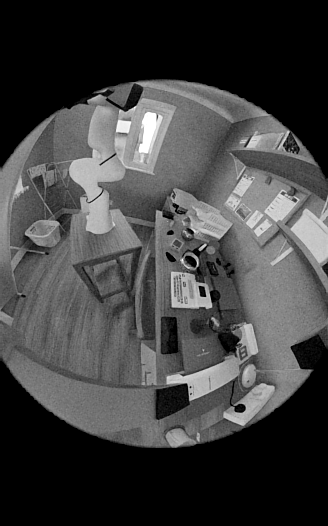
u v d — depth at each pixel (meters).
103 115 0.105
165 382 0.224
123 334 0.834
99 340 0.722
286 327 0.260
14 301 0.466
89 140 0.172
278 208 0.362
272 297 0.389
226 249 0.814
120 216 0.684
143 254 1.534
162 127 0.741
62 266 0.979
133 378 0.597
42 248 0.967
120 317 0.925
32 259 0.821
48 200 1.006
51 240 0.966
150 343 0.671
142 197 1.546
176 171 1.206
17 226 0.577
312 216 0.115
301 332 0.172
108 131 0.167
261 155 0.260
